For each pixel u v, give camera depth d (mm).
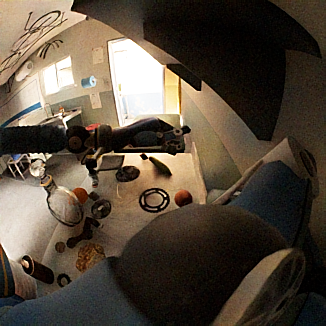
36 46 1096
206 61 93
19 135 209
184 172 667
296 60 55
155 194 559
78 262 290
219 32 74
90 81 1792
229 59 89
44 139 251
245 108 115
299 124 83
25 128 222
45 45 1280
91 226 430
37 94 1998
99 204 507
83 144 311
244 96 108
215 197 113
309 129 70
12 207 1285
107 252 355
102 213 479
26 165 2336
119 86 3483
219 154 340
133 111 4153
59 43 1370
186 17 64
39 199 1536
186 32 79
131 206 510
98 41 1507
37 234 1065
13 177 1944
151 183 614
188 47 87
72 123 2487
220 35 76
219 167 339
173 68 467
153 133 360
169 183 609
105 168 705
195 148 700
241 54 83
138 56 3032
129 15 56
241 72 94
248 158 194
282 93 96
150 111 4127
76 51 1570
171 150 444
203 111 513
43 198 1562
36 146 244
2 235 729
